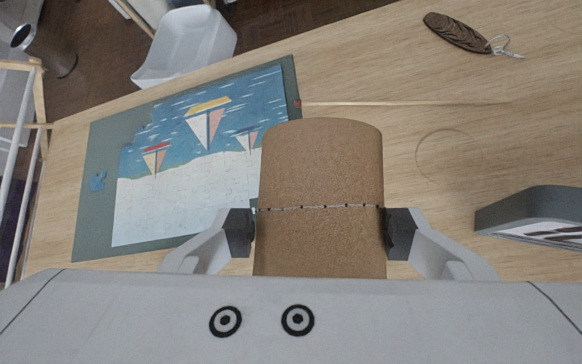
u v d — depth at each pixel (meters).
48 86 1.958
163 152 0.416
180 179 0.391
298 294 0.068
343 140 0.115
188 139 0.408
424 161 0.303
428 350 0.054
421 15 0.356
